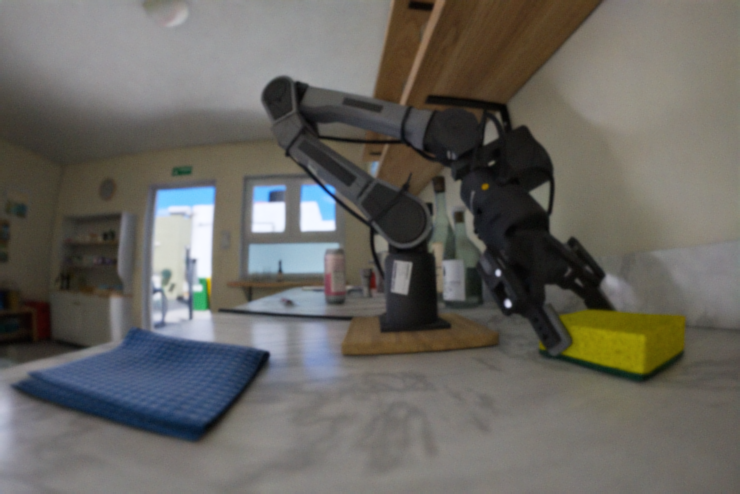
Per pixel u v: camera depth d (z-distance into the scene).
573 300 0.331
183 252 9.663
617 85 0.243
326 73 2.092
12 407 0.069
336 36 1.691
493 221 0.258
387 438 0.110
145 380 0.141
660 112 0.191
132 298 2.792
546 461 0.073
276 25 1.545
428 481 0.077
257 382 0.179
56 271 2.751
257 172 3.125
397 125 0.347
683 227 0.178
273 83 0.398
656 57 0.178
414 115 0.338
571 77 0.321
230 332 0.344
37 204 2.534
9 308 1.823
